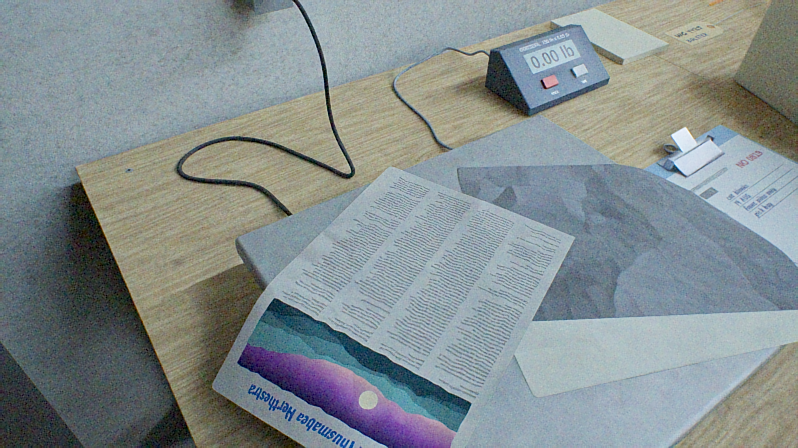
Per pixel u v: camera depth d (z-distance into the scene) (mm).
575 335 453
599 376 425
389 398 406
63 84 661
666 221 555
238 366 452
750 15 1125
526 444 385
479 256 512
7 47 607
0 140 657
